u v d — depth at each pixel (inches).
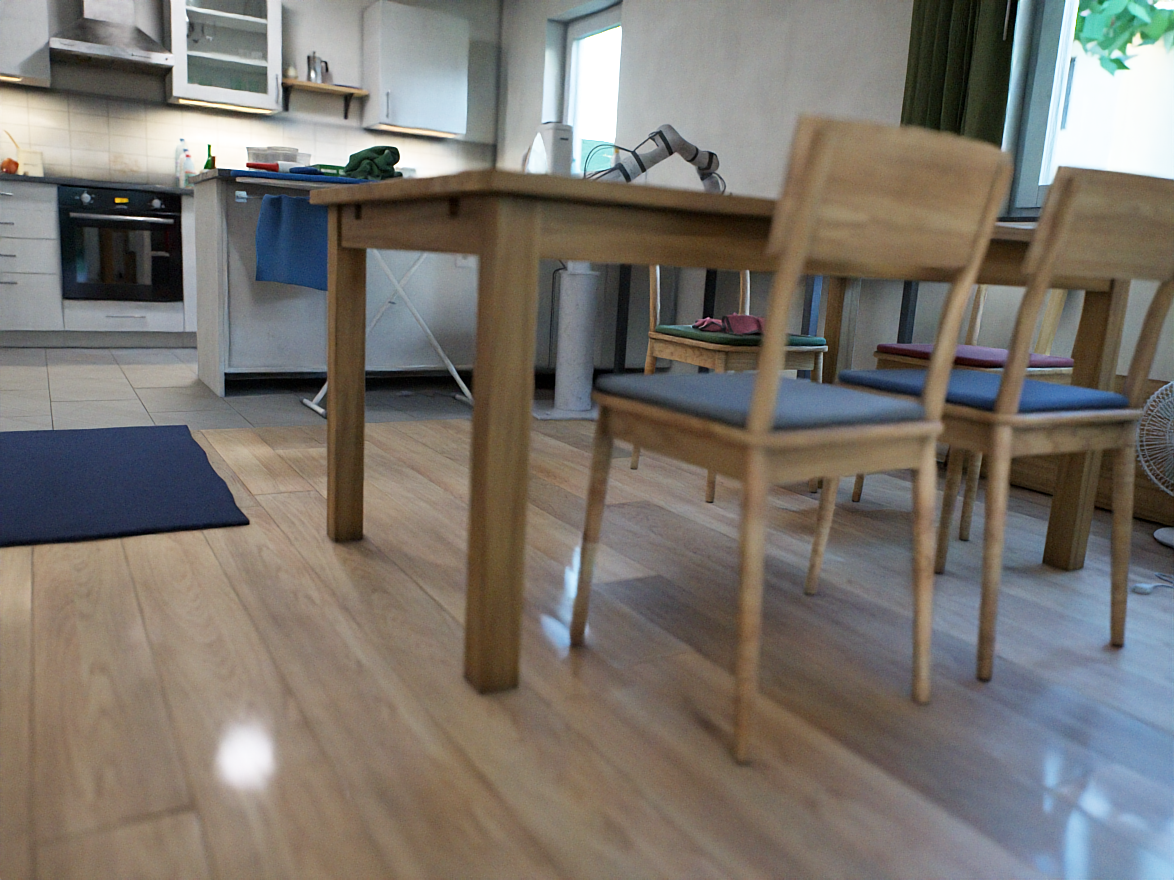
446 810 41.81
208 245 149.52
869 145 42.34
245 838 39.03
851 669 59.30
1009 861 40.55
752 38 166.16
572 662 57.90
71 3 202.29
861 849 40.79
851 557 82.86
